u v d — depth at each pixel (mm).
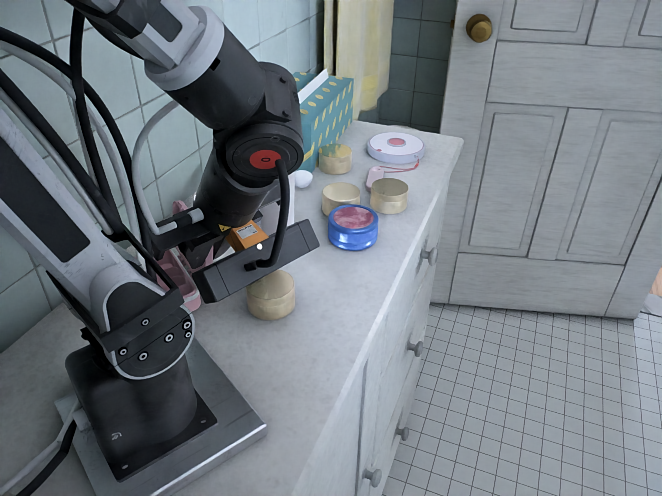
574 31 1275
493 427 1438
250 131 363
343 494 738
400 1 1552
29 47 321
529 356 1649
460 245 1688
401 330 869
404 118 1751
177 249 636
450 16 1523
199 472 422
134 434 412
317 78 934
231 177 411
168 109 395
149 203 745
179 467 417
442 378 1577
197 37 310
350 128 999
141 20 279
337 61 1069
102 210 390
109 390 378
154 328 353
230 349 541
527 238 1642
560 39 1293
